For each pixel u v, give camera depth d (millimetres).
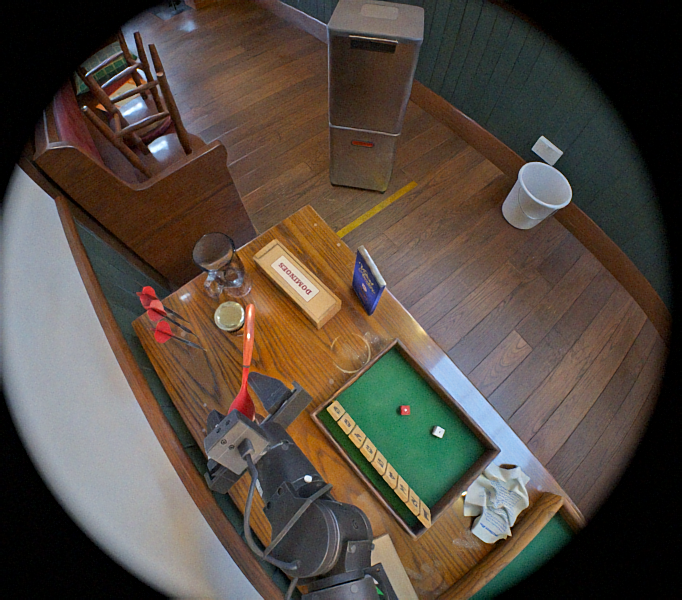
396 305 636
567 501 449
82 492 261
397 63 1004
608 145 1179
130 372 509
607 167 1250
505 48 1293
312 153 1829
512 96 1443
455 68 1601
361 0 1020
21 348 305
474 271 1541
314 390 576
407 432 540
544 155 1476
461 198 1706
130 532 282
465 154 1830
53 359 356
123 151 910
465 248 1589
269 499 253
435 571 461
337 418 498
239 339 612
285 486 241
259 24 2436
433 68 1718
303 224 708
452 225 1640
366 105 1197
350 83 1116
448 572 459
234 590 352
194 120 1960
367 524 243
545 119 1377
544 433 1256
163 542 316
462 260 1564
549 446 1235
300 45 2280
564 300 1482
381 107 1192
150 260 1193
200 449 585
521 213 1518
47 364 339
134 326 622
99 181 806
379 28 931
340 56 1020
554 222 1654
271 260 619
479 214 1667
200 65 2209
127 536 273
